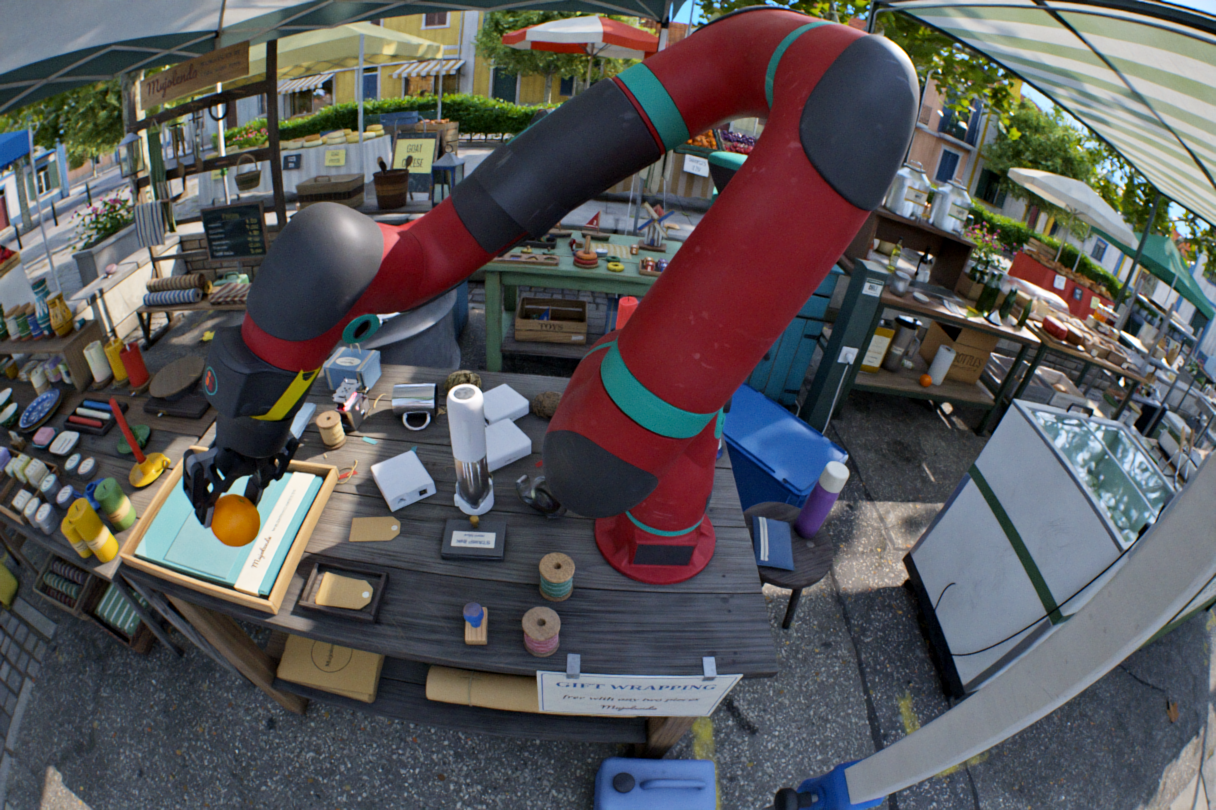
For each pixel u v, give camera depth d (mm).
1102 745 1044
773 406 2060
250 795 834
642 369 366
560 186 385
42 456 693
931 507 2136
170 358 2314
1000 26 1175
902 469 2344
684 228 3430
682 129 368
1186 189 1306
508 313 2715
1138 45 525
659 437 395
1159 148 1199
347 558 706
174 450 844
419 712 998
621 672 634
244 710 1030
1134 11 382
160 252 2676
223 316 2771
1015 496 1183
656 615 714
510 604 697
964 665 1258
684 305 330
